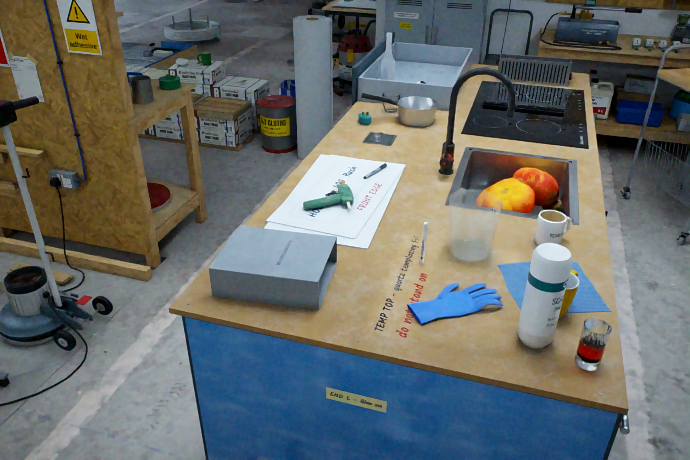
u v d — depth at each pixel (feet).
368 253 5.765
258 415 5.477
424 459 5.089
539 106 9.406
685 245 11.428
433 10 15.622
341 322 4.877
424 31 15.951
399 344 4.655
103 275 10.415
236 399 5.459
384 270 5.520
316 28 12.940
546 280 4.249
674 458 7.250
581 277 5.443
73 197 10.221
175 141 15.527
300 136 14.367
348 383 4.912
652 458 7.247
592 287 5.314
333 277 5.418
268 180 13.695
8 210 10.888
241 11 30.228
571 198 6.766
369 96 8.721
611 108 15.574
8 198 10.729
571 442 4.498
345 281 5.367
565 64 10.161
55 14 8.520
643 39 14.596
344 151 7.869
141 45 24.187
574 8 14.285
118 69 8.795
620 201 12.948
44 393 8.070
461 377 4.425
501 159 7.879
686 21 14.136
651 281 10.406
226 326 5.017
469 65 10.942
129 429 7.562
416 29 15.989
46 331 8.825
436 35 15.803
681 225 12.080
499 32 15.964
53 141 9.727
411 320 4.904
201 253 11.057
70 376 8.345
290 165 14.405
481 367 4.445
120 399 7.989
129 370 8.454
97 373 8.399
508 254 5.769
